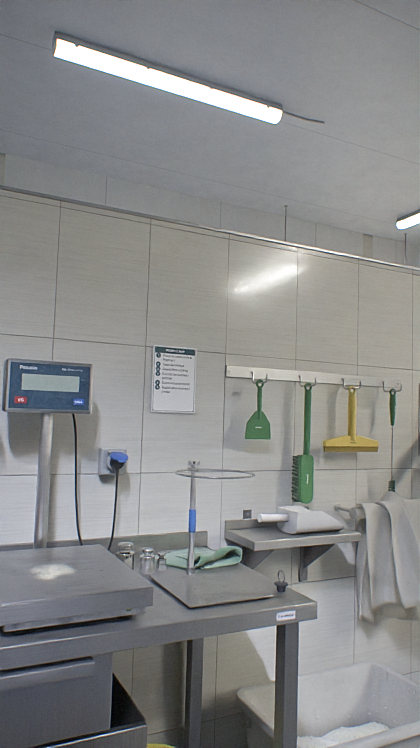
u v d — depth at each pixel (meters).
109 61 3.233
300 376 2.040
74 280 1.709
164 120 4.031
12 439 1.605
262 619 1.251
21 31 3.131
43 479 1.503
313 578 2.041
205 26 3.043
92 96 3.753
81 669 1.066
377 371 2.230
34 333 1.648
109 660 1.124
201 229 1.912
